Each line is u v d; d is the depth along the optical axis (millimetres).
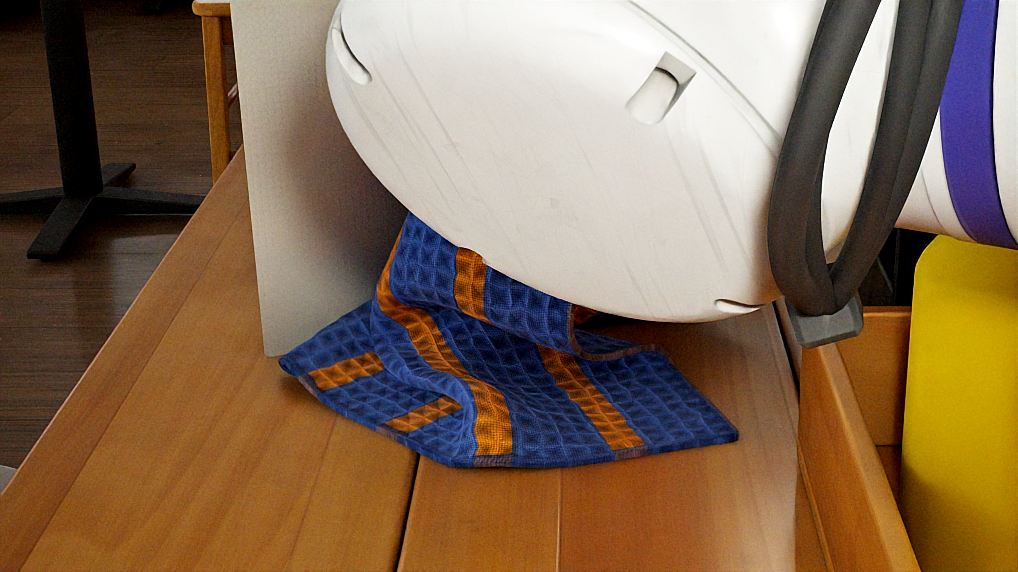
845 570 507
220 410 673
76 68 3149
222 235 876
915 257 651
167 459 633
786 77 269
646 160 279
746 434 644
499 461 617
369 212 726
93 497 606
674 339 733
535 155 294
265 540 574
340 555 564
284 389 691
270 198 704
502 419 628
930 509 480
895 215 268
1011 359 450
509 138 293
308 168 708
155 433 655
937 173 272
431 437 640
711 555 559
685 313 321
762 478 610
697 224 290
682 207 287
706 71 265
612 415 656
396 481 613
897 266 653
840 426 515
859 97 269
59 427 662
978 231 285
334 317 731
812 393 579
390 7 280
